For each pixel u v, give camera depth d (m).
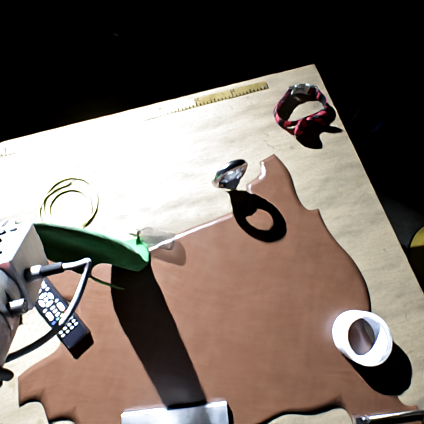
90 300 0.659
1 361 0.169
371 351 0.624
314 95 0.796
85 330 0.624
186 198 0.727
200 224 0.707
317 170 0.747
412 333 0.642
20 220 0.712
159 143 0.768
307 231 0.702
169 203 0.724
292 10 1.996
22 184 0.737
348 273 0.675
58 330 0.223
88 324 0.646
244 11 1.994
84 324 0.637
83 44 1.919
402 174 1.669
